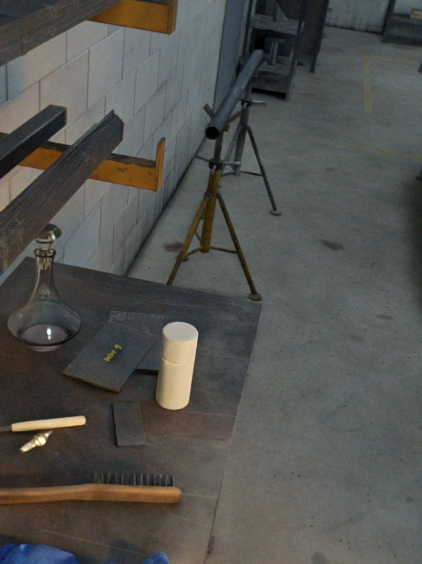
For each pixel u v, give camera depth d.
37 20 0.849
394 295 3.573
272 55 6.294
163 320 1.596
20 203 1.038
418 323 3.373
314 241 3.986
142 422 1.306
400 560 2.186
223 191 4.431
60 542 1.065
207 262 3.638
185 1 3.533
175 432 1.294
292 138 5.445
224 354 1.513
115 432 1.272
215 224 4.023
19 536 1.066
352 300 3.483
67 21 0.947
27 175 1.934
